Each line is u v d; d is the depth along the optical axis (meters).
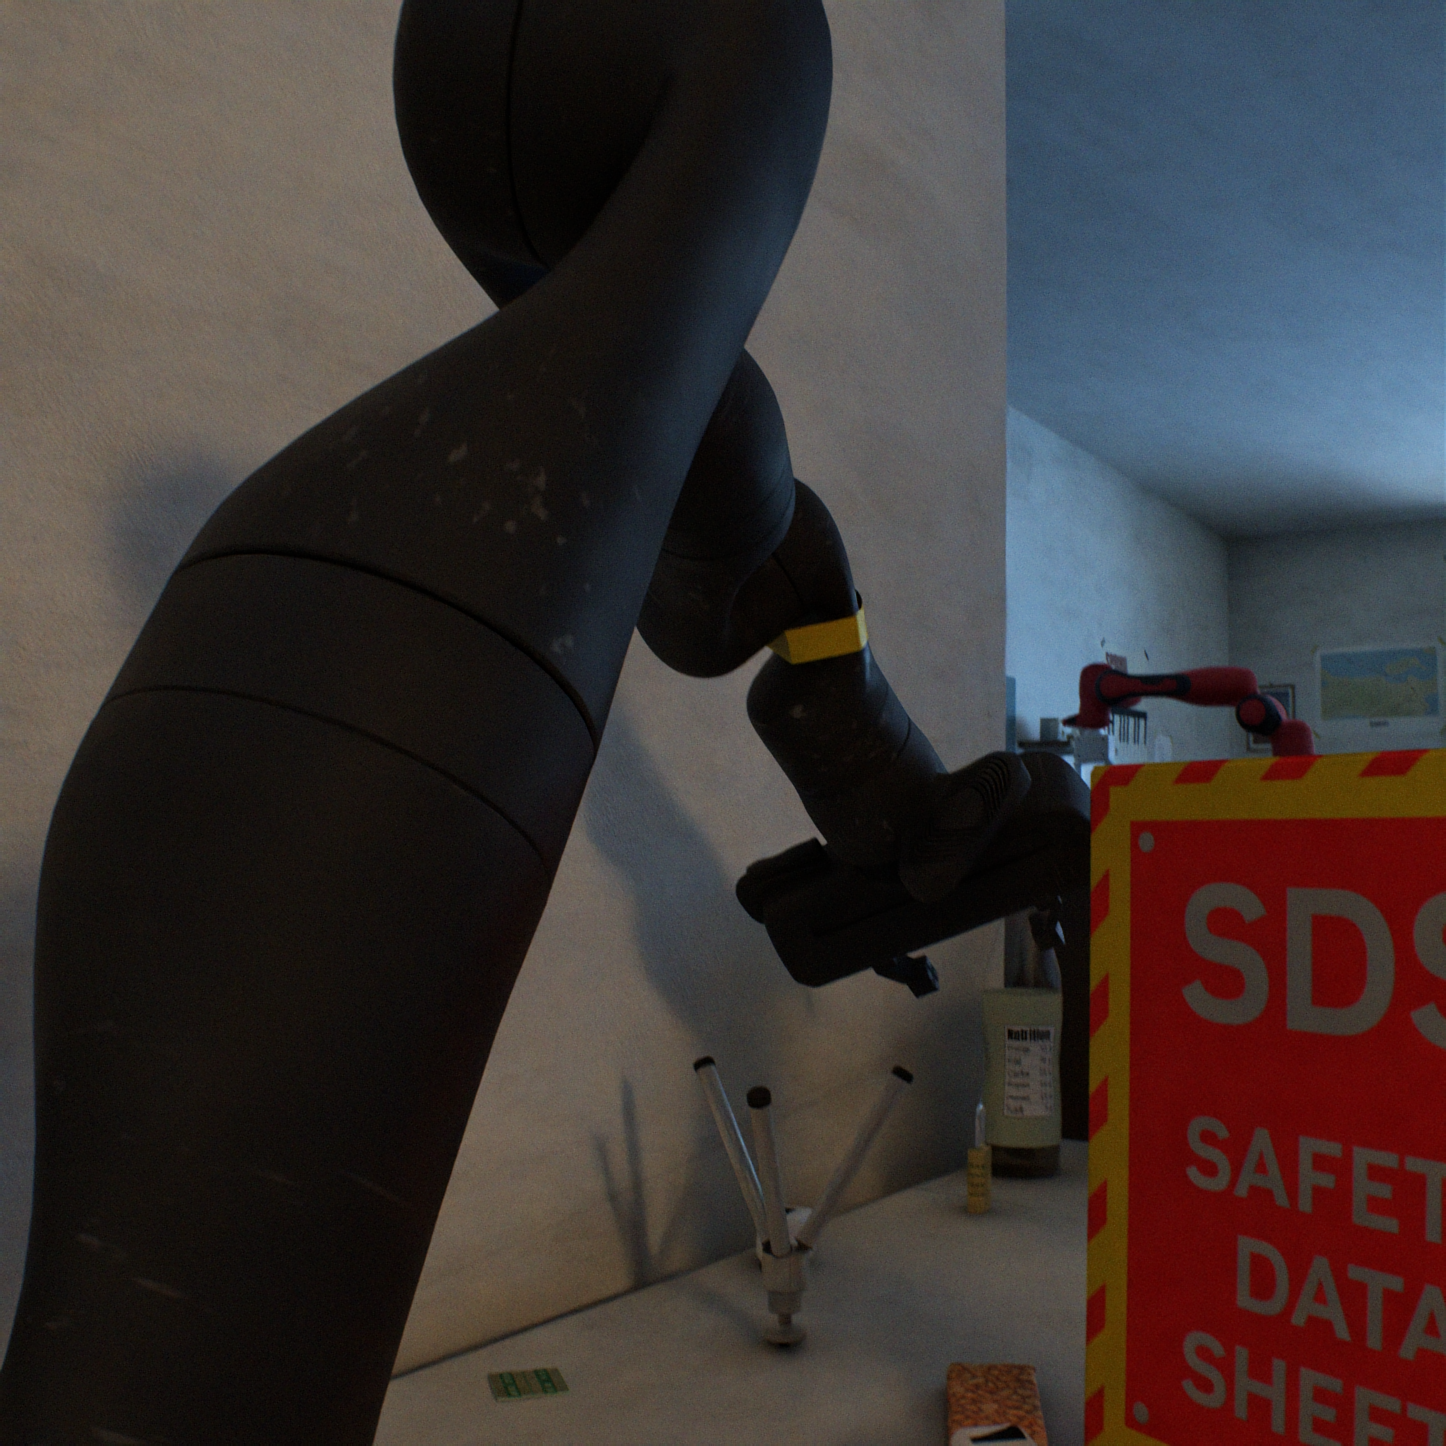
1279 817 0.557
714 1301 0.861
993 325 1.416
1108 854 0.630
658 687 0.971
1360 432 5.352
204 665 0.244
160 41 0.667
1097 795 0.637
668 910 0.974
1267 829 0.562
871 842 0.750
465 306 0.832
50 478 0.622
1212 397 4.989
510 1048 0.848
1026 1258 0.961
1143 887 0.613
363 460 0.268
